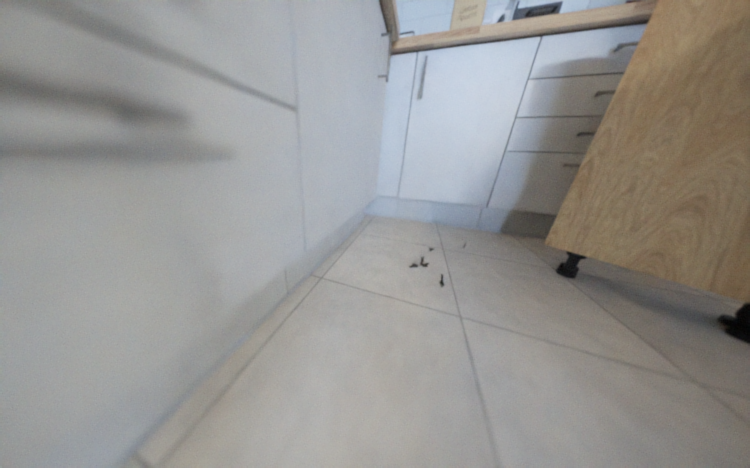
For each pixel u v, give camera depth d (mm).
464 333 405
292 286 495
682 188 439
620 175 505
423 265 663
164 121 127
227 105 202
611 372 342
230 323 326
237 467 217
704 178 417
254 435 242
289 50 273
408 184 1060
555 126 780
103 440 197
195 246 194
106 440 199
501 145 861
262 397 280
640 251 499
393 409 275
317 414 265
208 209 201
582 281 619
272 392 287
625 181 500
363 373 319
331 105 414
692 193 430
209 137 190
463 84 837
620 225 518
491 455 236
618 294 563
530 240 950
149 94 145
